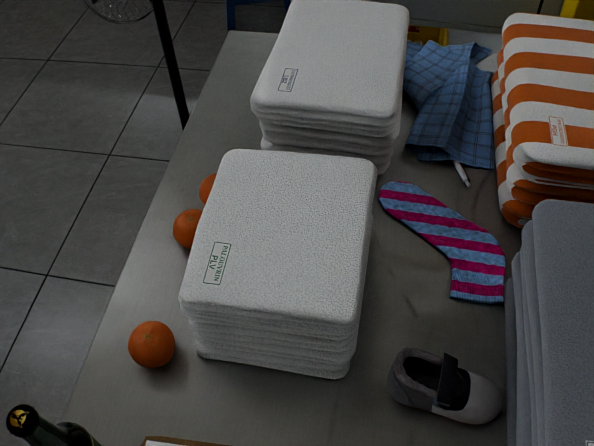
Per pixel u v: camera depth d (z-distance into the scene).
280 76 0.891
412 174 0.968
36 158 2.291
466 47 1.144
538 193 0.827
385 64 0.906
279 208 0.719
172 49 1.593
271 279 0.651
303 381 0.744
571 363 0.548
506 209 0.875
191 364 0.762
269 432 0.702
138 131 2.371
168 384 0.745
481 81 1.091
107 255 1.976
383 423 0.706
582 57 0.884
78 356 1.736
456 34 2.344
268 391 0.736
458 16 1.447
